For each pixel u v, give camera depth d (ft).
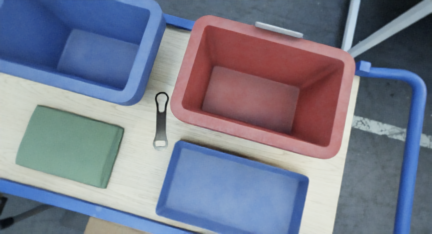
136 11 1.390
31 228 4.348
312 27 5.041
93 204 1.613
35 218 4.374
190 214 1.591
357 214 4.472
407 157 1.543
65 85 1.265
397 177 4.589
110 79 1.760
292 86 1.771
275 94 1.762
